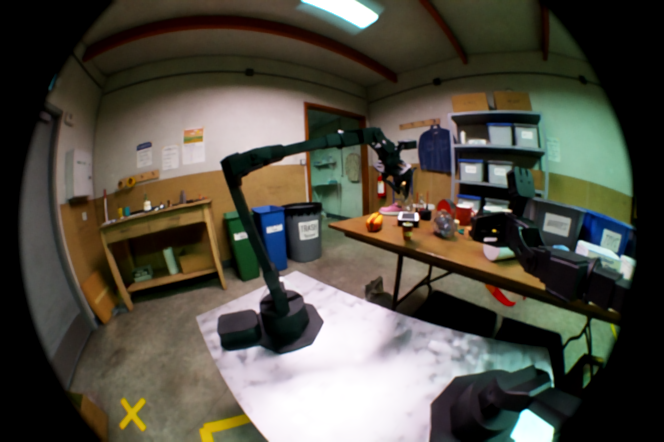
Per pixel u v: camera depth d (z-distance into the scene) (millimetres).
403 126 2459
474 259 367
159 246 1477
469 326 735
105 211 908
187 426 281
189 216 1260
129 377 333
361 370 298
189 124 1438
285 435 155
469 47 981
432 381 231
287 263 2030
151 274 1262
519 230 149
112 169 919
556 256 69
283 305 388
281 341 380
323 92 2351
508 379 89
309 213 2002
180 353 722
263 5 720
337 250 2487
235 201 327
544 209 313
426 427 138
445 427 120
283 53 1624
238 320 388
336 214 4495
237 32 1015
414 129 2334
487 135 1450
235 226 1564
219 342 357
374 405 212
